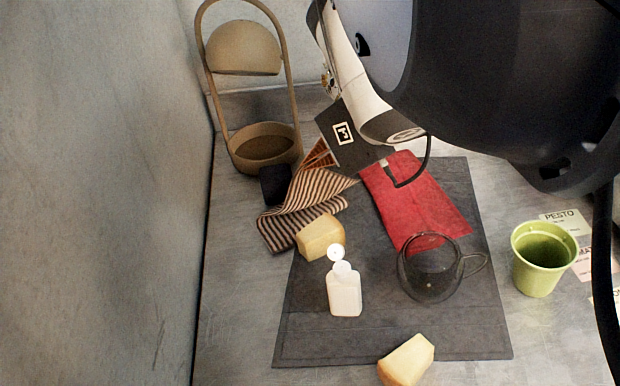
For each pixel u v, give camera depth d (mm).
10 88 319
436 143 987
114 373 405
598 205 170
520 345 644
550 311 686
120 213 466
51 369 318
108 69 490
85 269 382
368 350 628
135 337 458
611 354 133
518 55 90
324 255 748
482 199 862
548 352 637
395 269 731
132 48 572
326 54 507
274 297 692
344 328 652
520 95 96
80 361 355
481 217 827
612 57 87
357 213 820
